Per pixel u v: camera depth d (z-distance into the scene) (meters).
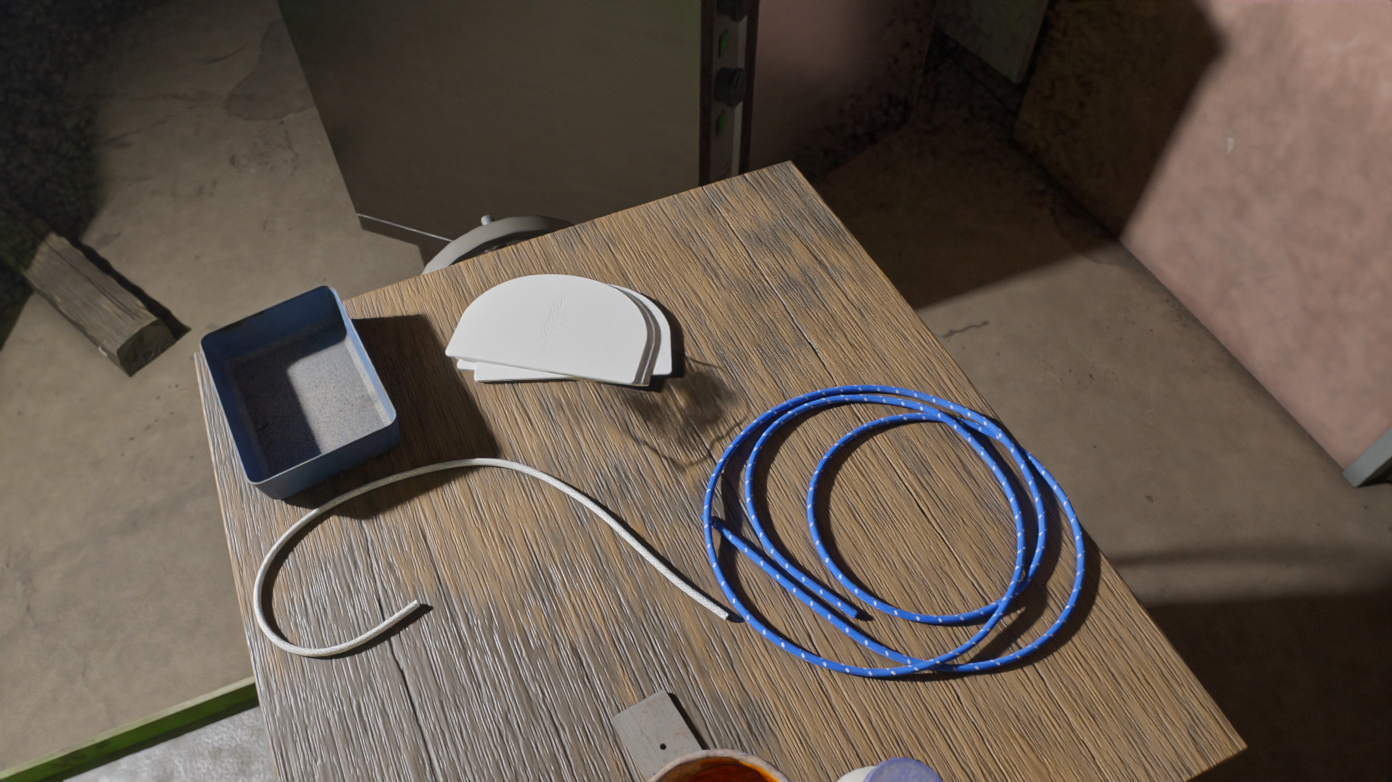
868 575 0.466
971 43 1.819
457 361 0.553
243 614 0.468
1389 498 1.452
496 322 0.558
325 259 1.848
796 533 0.480
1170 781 0.403
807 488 0.495
